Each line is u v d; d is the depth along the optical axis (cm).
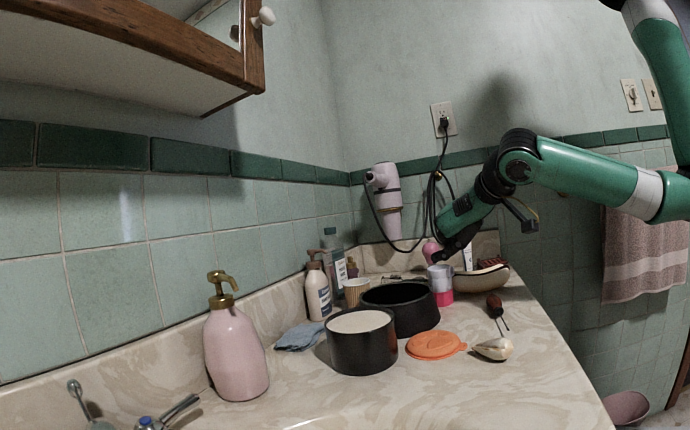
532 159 33.1
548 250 69.3
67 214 19.3
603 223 57.8
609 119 58.9
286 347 42.8
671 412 35.9
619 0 23.6
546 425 15.4
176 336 28.3
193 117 37.9
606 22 53.8
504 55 71.7
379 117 89.4
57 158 18.1
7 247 12.5
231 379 26.9
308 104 75.3
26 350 11.9
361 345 31.9
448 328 41.3
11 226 13.1
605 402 52.9
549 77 66.4
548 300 69.1
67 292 18.0
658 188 22.8
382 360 32.4
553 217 68.4
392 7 84.9
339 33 93.6
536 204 70.7
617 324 57.8
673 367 42.6
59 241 18.1
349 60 92.5
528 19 66.6
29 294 13.9
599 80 58.9
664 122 48.5
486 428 18.1
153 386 23.2
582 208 64.4
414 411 23.4
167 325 28.7
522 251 72.6
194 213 36.1
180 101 31.7
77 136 20.3
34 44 10.7
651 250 47.5
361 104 91.6
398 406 24.7
